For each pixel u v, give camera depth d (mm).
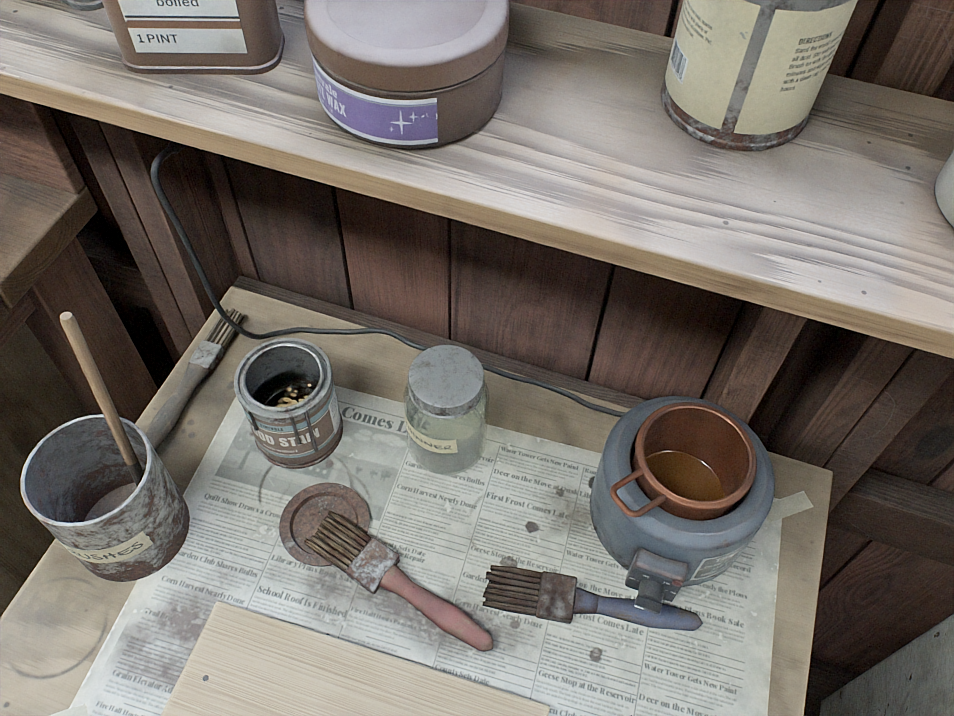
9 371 1032
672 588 705
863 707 1185
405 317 1088
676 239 438
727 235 440
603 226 442
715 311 880
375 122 456
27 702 691
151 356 1444
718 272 429
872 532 1018
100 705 690
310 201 967
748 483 678
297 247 1047
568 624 739
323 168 470
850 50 615
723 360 906
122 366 1163
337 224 986
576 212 447
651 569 694
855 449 829
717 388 881
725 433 724
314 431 780
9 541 1127
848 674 1462
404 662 698
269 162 482
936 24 492
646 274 872
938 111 504
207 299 1073
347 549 754
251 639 706
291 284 1118
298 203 978
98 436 728
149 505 690
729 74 443
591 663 720
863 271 428
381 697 681
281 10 547
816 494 819
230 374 882
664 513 682
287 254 1067
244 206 1019
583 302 938
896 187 465
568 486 817
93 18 536
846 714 1240
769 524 799
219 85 501
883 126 495
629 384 1034
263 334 889
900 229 446
